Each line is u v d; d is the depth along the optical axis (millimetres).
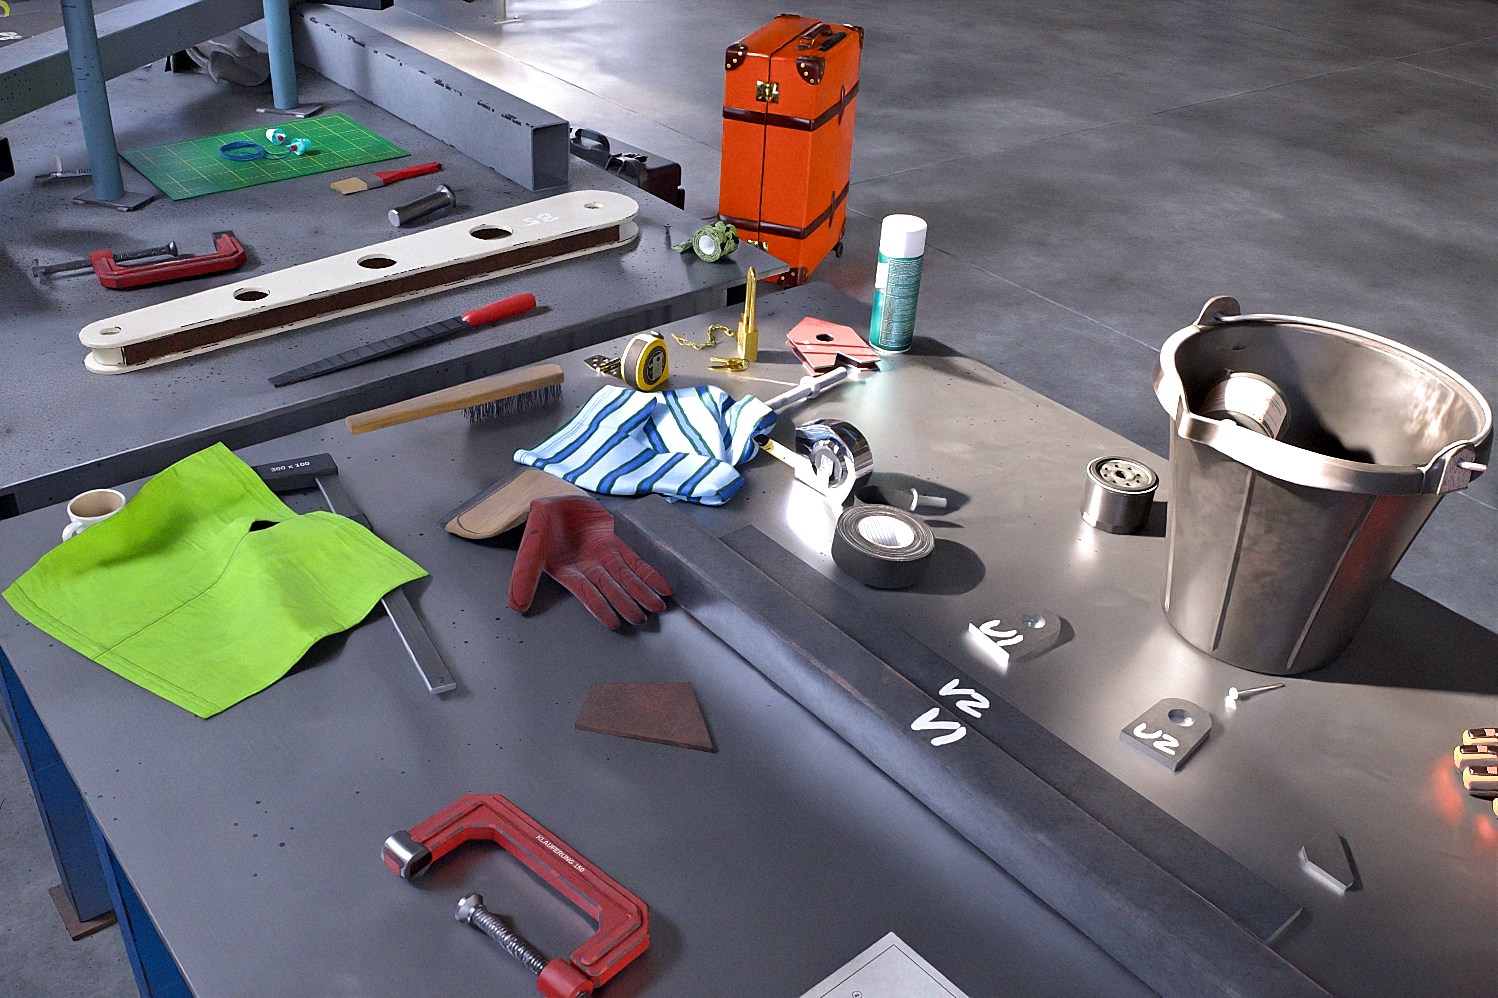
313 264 2011
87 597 1388
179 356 1836
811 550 1536
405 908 1081
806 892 1119
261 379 1802
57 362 1814
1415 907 1134
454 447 1682
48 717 1239
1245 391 1368
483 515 1527
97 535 1428
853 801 1210
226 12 2785
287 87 2726
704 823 1178
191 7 2674
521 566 1424
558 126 2439
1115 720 1319
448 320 1949
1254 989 982
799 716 1301
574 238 2184
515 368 1865
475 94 2513
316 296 1930
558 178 2489
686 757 1246
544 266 2161
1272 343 1449
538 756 1236
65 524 1499
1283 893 1128
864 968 1056
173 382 1783
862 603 1441
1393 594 1523
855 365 1915
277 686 1295
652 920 1086
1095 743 1290
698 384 1854
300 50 3032
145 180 2399
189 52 2896
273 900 1080
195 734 1233
